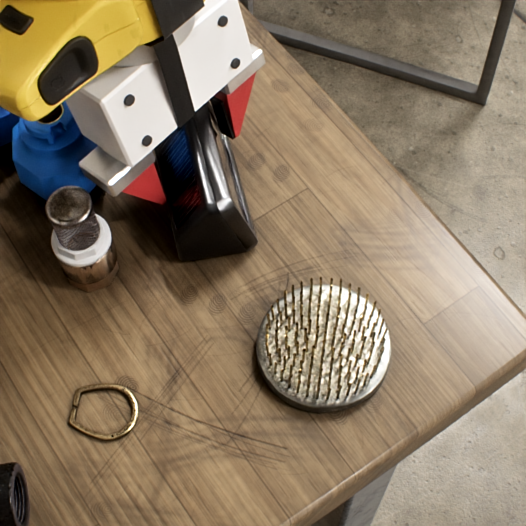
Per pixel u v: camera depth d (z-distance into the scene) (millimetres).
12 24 401
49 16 396
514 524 1369
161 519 481
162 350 526
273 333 519
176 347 527
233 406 510
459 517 1378
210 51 476
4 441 503
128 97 448
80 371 521
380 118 1720
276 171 579
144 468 494
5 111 546
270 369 509
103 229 512
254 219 564
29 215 569
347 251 552
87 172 496
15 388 517
